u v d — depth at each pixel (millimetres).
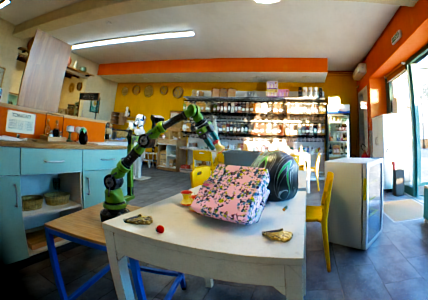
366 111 5392
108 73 5024
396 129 4070
